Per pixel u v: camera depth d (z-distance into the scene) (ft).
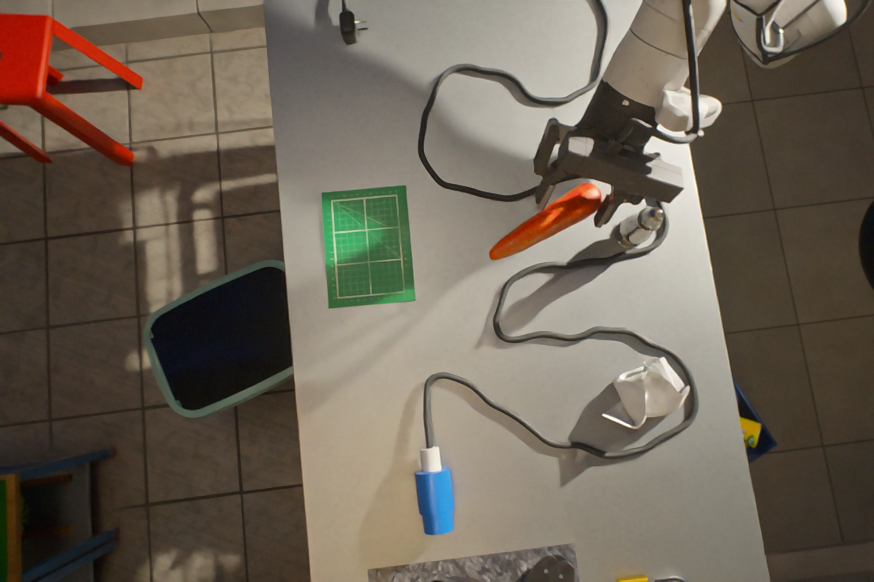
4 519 4.650
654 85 1.766
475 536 2.671
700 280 2.833
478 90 2.974
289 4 3.044
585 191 2.220
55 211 6.524
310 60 3.000
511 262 2.849
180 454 6.152
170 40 6.808
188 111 6.684
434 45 3.009
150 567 5.999
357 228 2.864
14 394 6.241
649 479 2.704
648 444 2.700
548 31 3.018
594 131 1.974
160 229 6.489
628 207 2.885
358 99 2.969
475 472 2.711
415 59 2.999
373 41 3.013
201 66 6.759
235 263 6.434
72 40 5.633
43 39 5.296
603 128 1.898
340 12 2.918
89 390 6.244
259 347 4.351
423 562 2.649
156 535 6.036
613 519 2.679
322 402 2.758
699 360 2.779
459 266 2.847
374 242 2.854
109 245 6.468
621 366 2.777
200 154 6.609
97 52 5.981
